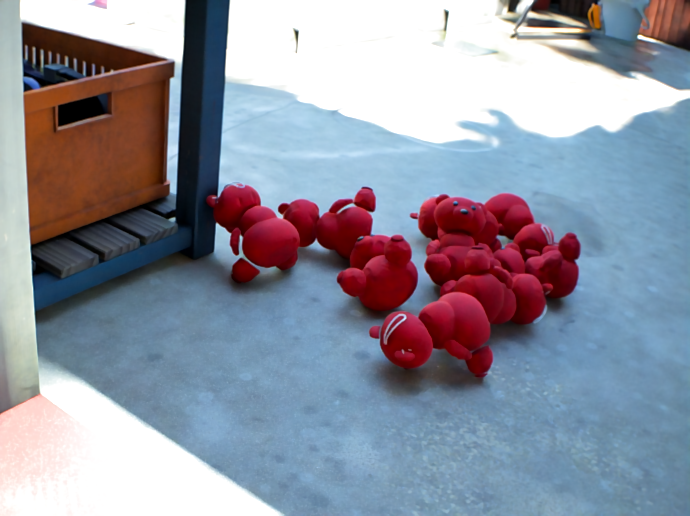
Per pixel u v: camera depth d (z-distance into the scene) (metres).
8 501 0.944
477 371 1.173
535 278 1.278
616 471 1.054
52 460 1.003
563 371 1.229
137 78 1.233
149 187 1.377
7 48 0.810
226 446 1.044
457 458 1.054
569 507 0.995
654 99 2.694
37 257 1.239
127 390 1.119
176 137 1.879
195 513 0.950
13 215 0.928
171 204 1.405
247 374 1.164
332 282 1.383
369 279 1.279
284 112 2.077
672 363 1.277
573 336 1.313
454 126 2.114
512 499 1.000
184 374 1.155
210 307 1.295
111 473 0.992
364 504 0.979
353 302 1.337
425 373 1.196
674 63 3.344
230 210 1.333
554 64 2.898
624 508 0.999
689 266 1.581
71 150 1.221
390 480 1.014
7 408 1.067
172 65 1.271
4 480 0.970
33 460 1.000
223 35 1.201
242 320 1.272
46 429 1.046
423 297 1.368
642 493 1.023
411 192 1.718
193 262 1.405
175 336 1.226
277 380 1.158
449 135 2.048
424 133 2.040
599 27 3.412
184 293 1.324
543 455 1.070
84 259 1.236
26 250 0.967
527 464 1.054
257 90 2.219
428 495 0.997
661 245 1.646
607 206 1.782
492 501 0.996
